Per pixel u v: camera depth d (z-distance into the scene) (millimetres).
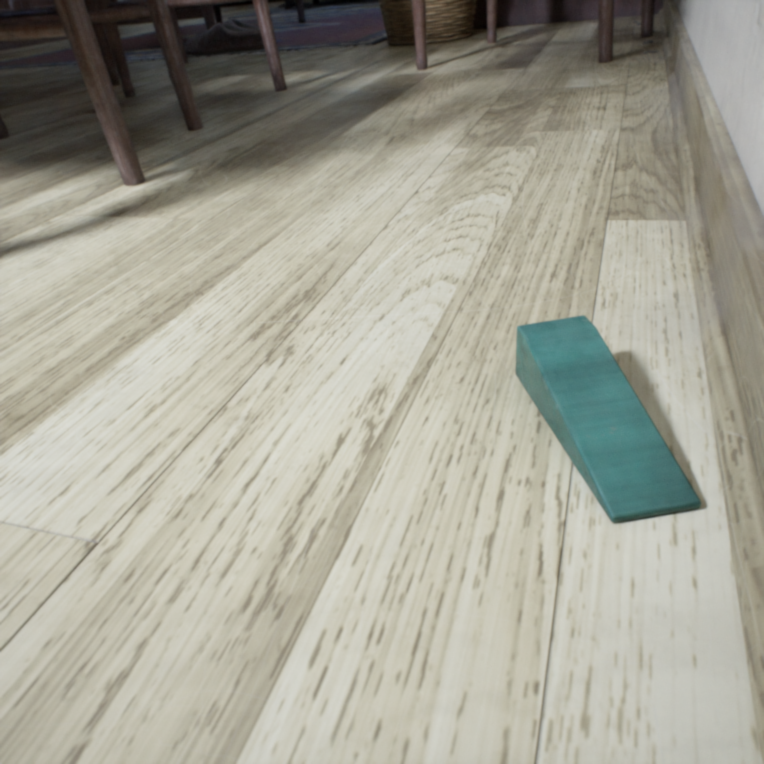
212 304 484
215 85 1509
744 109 468
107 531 289
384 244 557
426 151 812
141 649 235
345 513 282
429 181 702
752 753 187
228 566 264
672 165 658
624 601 233
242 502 295
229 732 206
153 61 2143
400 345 405
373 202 659
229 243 595
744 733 191
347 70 1516
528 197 622
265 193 723
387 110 1062
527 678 212
